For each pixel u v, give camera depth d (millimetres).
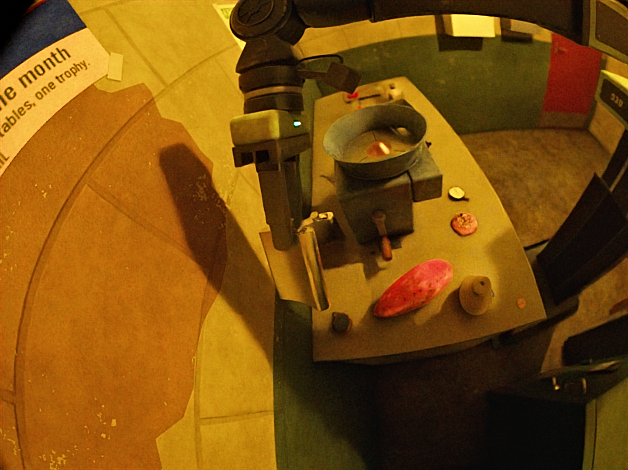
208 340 254
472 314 412
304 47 1157
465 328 439
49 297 79
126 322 153
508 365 975
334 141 483
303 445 383
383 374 1225
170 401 172
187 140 260
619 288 740
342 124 493
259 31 128
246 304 347
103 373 113
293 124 199
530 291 408
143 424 130
